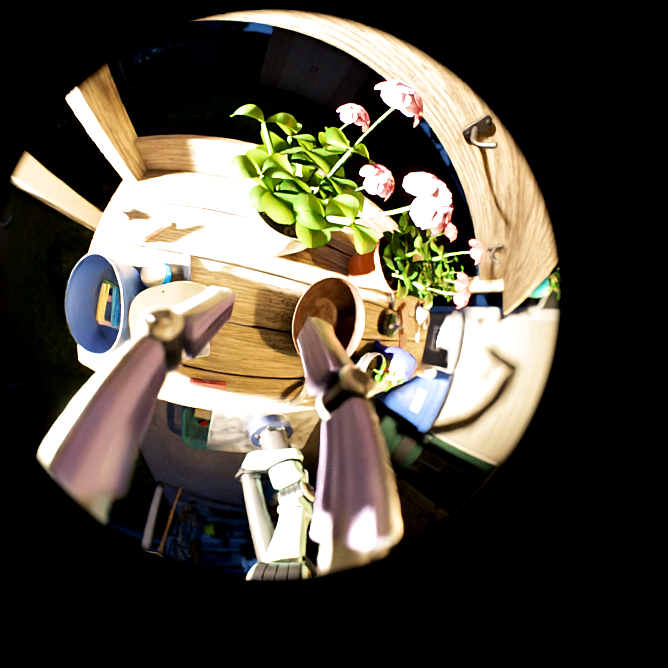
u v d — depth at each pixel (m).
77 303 0.113
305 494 0.125
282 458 0.237
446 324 0.700
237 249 0.250
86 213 0.234
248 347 0.250
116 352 0.172
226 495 0.827
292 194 0.121
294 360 0.274
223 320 0.059
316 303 0.287
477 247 0.066
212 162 0.204
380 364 0.267
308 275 0.287
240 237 0.252
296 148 0.106
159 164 0.184
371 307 0.341
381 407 1.451
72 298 0.101
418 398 0.724
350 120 0.064
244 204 0.255
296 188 0.138
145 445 0.678
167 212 0.211
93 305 0.153
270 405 0.257
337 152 0.096
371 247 0.100
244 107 0.060
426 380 0.729
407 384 0.911
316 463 1.259
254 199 0.142
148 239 0.201
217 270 0.240
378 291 0.352
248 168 0.086
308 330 0.061
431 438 0.529
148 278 0.172
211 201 0.237
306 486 0.150
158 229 0.199
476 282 0.235
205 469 0.841
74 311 0.105
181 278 0.222
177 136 0.131
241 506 0.838
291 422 0.437
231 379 0.239
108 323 0.157
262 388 0.254
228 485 0.875
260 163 0.100
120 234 0.180
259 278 0.260
